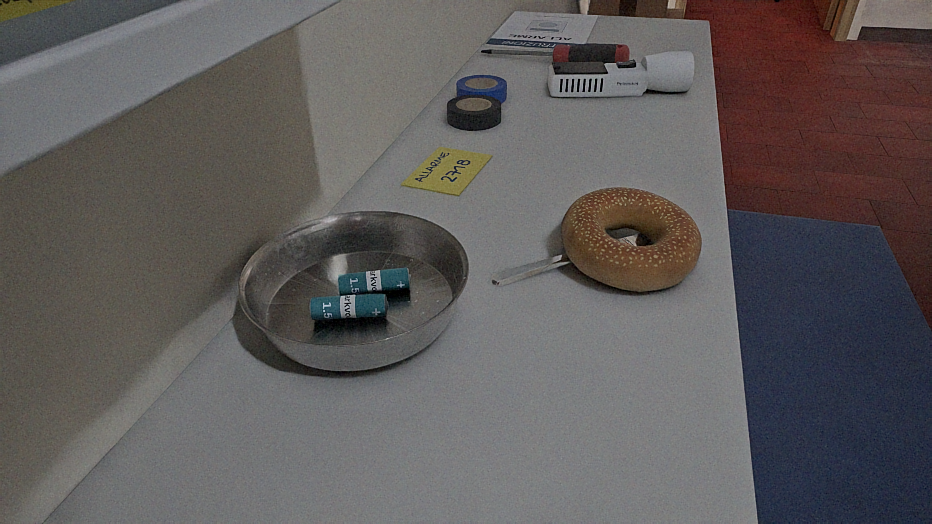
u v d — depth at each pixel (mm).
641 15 1798
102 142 311
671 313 431
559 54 863
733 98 3035
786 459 1326
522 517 307
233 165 414
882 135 2651
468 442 344
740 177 2370
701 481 322
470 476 326
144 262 350
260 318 405
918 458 1323
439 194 576
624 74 751
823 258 1923
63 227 297
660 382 378
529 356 399
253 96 424
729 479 322
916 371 1528
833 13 3863
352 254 476
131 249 339
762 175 2379
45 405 302
